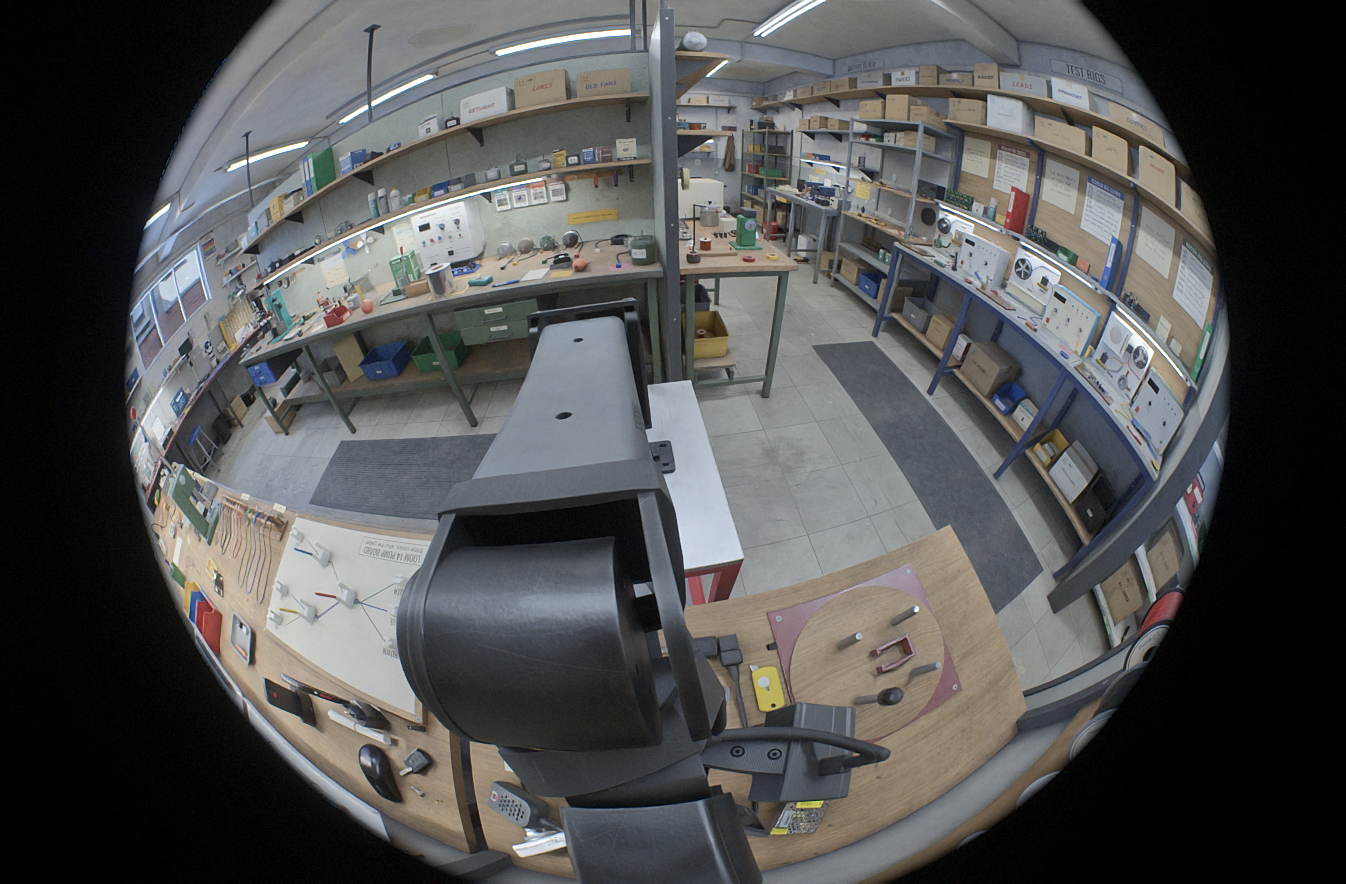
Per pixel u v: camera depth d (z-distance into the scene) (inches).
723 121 199.43
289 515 16.78
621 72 47.30
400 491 56.93
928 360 92.64
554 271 59.69
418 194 55.18
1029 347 59.32
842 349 97.38
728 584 21.95
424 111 47.56
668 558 2.35
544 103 48.58
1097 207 26.27
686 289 61.58
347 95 53.93
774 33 80.95
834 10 54.84
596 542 2.74
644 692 1.97
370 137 45.99
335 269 62.77
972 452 61.97
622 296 86.30
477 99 44.54
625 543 4.85
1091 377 30.44
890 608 14.67
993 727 5.32
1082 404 41.56
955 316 87.76
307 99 35.12
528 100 47.47
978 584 14.50
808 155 147.47
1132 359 22.81
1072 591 22.31
